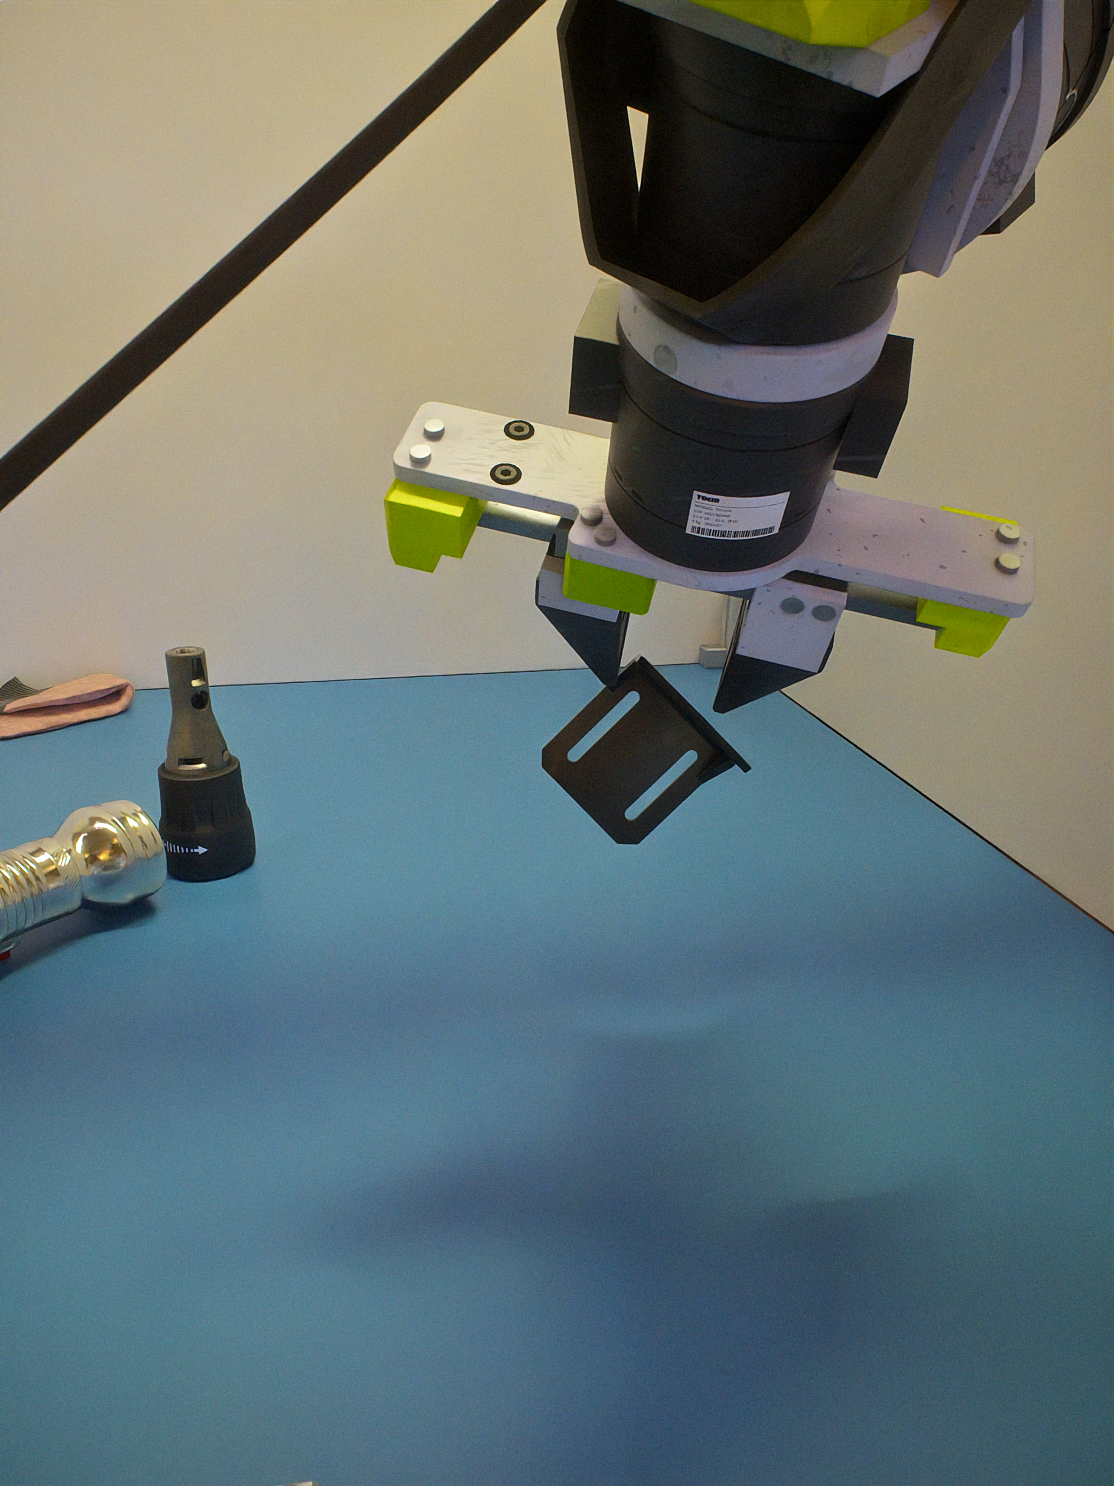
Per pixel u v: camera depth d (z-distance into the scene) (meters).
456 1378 0.264
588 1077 0.376
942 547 0.249
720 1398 0.259
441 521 0.258
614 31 0.182
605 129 0.189
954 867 0.539
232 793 0.513
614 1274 0.295
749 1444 0.248
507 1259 0.299
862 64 0.141
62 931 0.470
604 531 0.244
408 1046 0.393
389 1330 0.277
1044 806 0.520
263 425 0.768
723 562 0.238
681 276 0.188
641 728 0.357
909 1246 0.305
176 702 0.496
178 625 0.808
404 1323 0.279
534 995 0.425
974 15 0.148
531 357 0.789
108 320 0.723
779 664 0.290
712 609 0.894
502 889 0.511
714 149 0.168
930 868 0.537
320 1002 0.419
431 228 0.743
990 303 0.538
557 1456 0.245
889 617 0.268
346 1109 0.359
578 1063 0.384
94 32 0.663
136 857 0.466
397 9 0.691
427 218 0.740
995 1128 0.353
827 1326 0.279
